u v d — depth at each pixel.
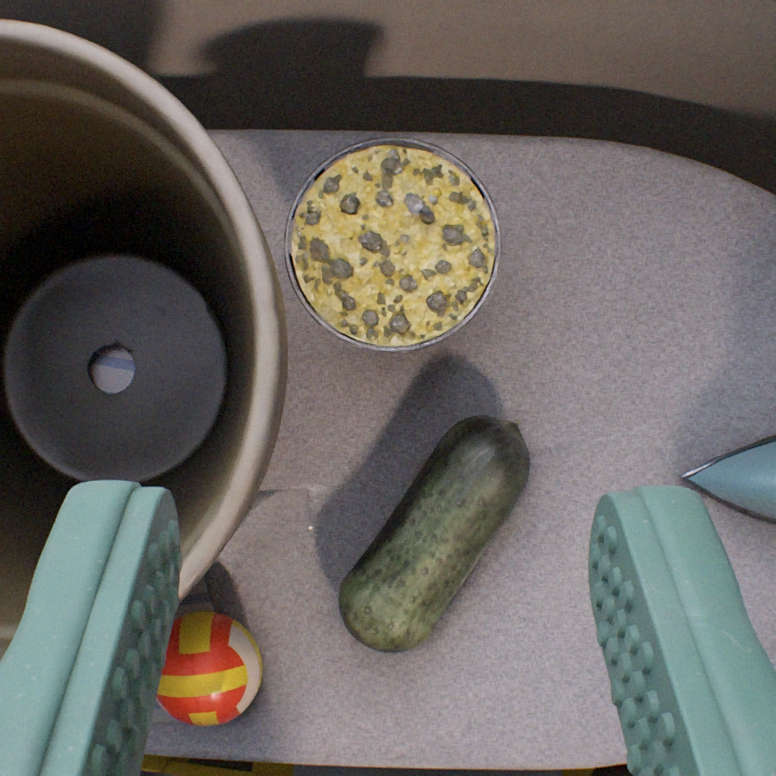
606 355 0.528
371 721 0.525
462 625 0.526
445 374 0.529
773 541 0.525
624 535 0.095
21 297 0.516
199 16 0.493
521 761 0.524
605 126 0.677
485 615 0.526
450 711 0.525
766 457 0.492
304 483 0.528
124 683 0.079
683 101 0.610
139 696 0.085
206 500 0.376
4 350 0.518
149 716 0.088
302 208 0.414
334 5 0.478
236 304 0.416
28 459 0.509
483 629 0.526
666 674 0.079
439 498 0.480
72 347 0.517
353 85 0.606
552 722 0.524
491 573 0.526
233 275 0.392
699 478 0.505
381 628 0.474
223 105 0.652
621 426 0.527
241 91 0.621
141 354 0.516
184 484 0.468
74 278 0.520
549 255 0.530
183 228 0.439
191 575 0.314
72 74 0.337
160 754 0.528
